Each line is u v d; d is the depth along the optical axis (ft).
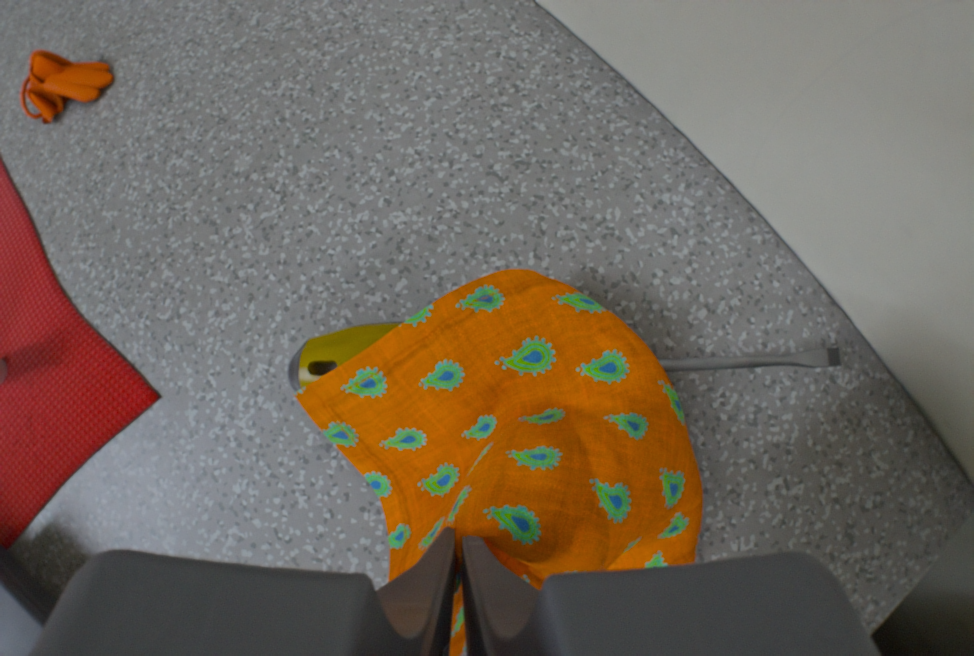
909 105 0.415
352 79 0.823
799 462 0.640
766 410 0.661
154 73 0.865
